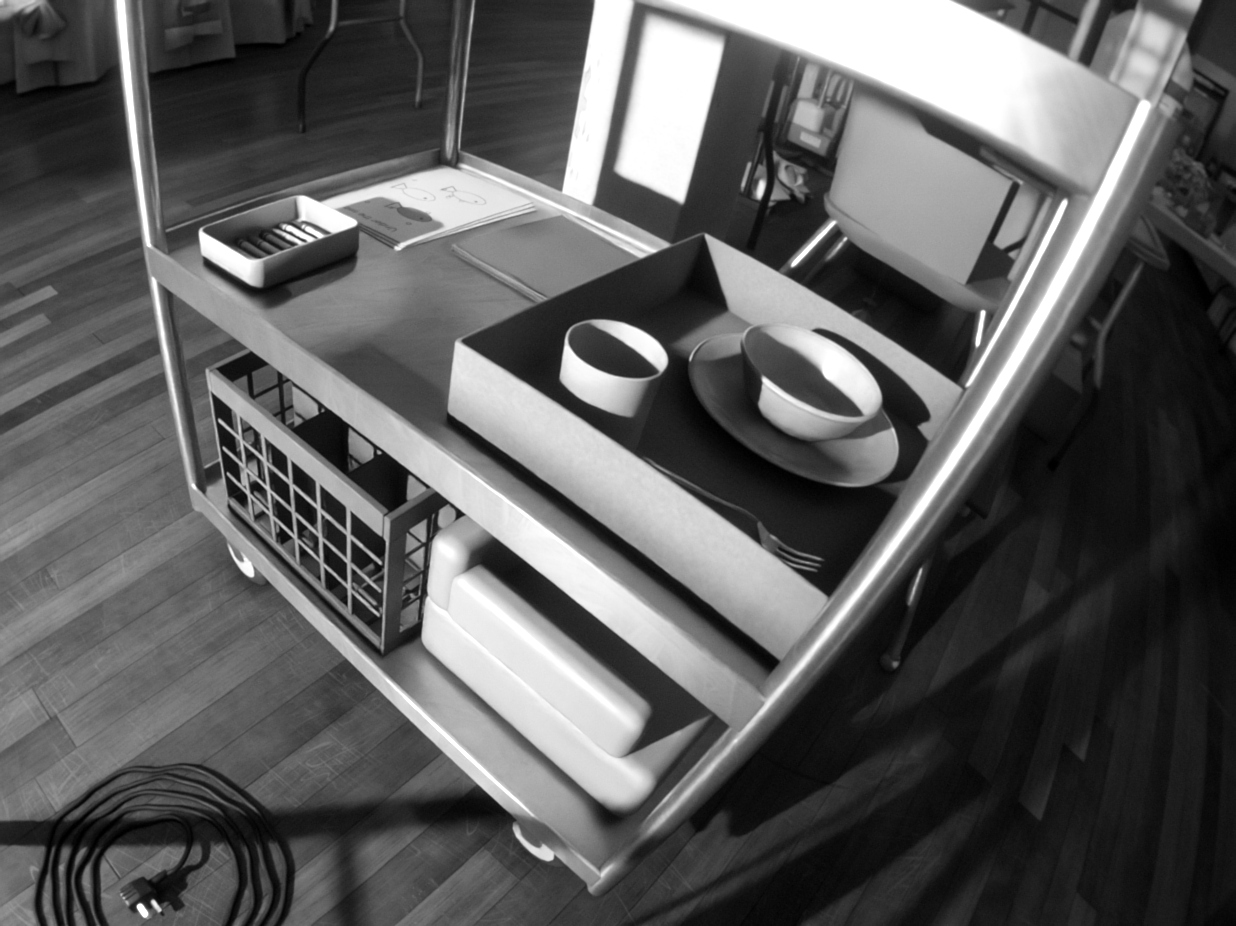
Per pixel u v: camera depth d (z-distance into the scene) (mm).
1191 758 916
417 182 829
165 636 988
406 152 2186
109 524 1107
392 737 921
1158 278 3250
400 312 635
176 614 1012
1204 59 3840
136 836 808
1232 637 1132
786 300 632
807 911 787
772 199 2233
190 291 646
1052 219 409
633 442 497
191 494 950
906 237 773
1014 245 1756
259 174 2014
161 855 797
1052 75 136
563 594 760
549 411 461
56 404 1286
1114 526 1334
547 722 697
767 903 796
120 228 1764
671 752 654
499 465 517
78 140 2277
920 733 955
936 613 1108
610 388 452
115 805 823
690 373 572
